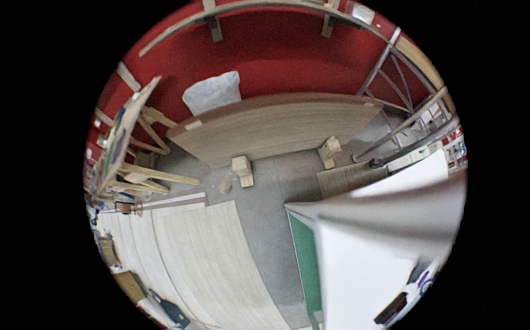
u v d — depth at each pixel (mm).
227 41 341
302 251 587
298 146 839
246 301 647
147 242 715
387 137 529
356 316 81
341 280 122
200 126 401
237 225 836
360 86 801
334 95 400
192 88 528
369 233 52
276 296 677
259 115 448
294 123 553
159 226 790
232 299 645
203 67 462
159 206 841
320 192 901
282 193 899
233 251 784
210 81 576
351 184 911
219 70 537
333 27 256
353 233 70
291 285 711
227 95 565
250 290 689
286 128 586
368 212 54
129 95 235
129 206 721
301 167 946
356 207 66
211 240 798
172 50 215
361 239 59
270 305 640
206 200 876
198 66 436
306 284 525
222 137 527
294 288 702
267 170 935
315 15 189
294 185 913
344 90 890
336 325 79
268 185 912
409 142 1074
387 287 97
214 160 740
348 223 82
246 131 536
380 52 312
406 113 1134
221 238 806
